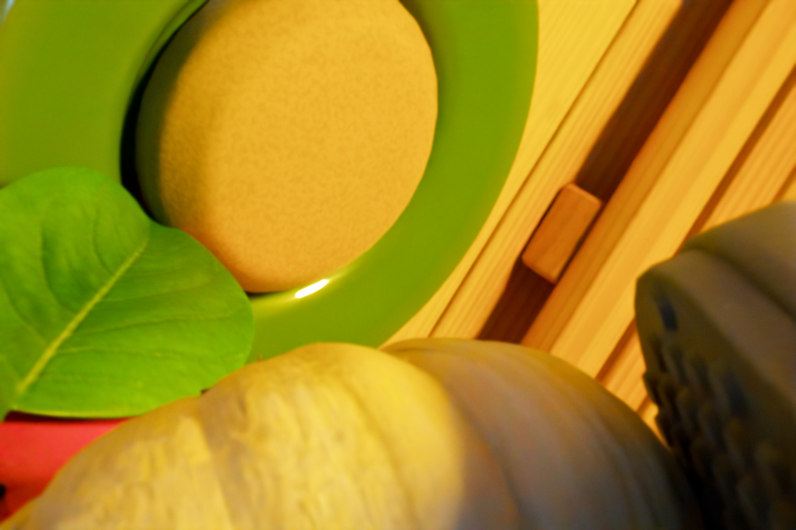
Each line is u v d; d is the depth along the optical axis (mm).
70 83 139
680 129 253
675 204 264
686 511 59
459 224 217
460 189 212
